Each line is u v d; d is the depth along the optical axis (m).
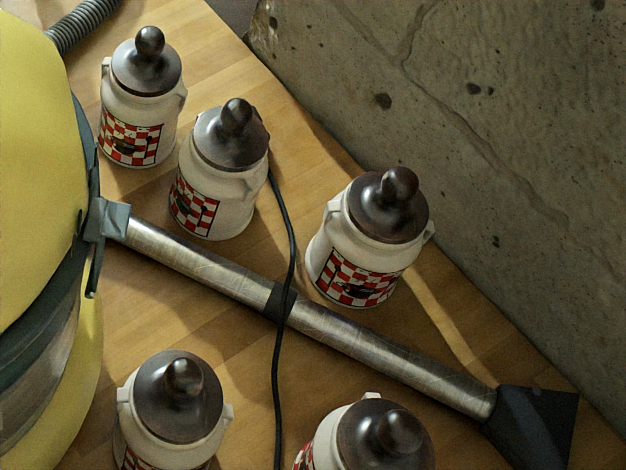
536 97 0.847
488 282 1.017
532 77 0.839
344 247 0.939
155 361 0.821
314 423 0.936
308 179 1.099
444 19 0.900
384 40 0.988
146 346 0.974
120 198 1.075
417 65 0.963
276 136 1.133
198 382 0.762
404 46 0.974
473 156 0.955
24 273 0.590
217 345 0.977
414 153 1.030
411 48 0.968
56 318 0.675
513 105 0.874
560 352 0.969
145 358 0.966
